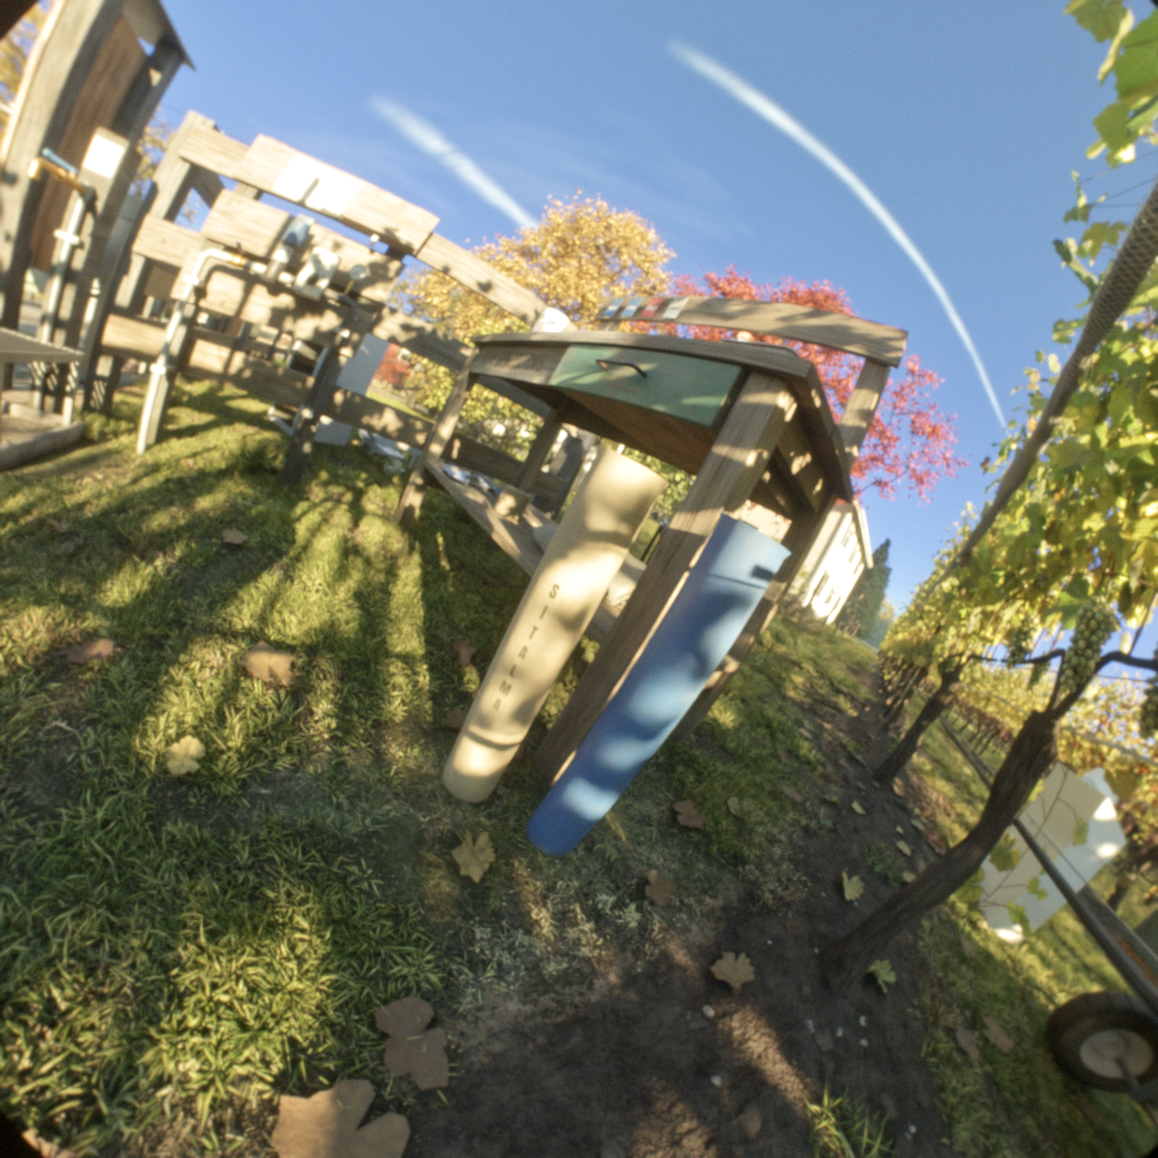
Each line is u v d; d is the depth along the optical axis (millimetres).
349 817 390
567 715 668
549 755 680
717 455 558
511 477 1967
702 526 558
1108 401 253
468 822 499
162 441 783
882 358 738
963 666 1165
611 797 479
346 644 701
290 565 799
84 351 524
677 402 607
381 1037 140
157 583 424
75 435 391
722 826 733
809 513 877
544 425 1687
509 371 1078
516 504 1108
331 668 619
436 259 1157
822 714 1959
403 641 819
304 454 1211
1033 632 469
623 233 9388
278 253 657
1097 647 210
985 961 322
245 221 542
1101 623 208
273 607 637
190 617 449
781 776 1086
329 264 792
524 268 9084
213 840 212
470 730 511
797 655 3148
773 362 489
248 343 2563
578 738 642
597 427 1507
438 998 217
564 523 453
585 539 434
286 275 734
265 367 973
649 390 653
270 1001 115
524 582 1639
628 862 557
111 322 407
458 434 1671
